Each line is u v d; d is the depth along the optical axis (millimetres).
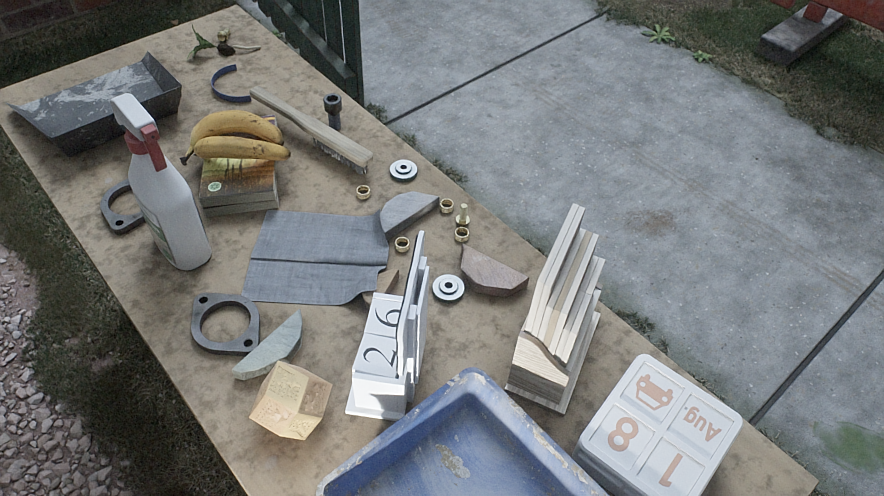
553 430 774
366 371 734
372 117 1141
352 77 1699
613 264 1613
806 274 1616
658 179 1820
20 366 1379
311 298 884
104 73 1194
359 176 1043
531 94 2052
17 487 1210
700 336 1485
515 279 892
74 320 1438
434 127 1930
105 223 959
